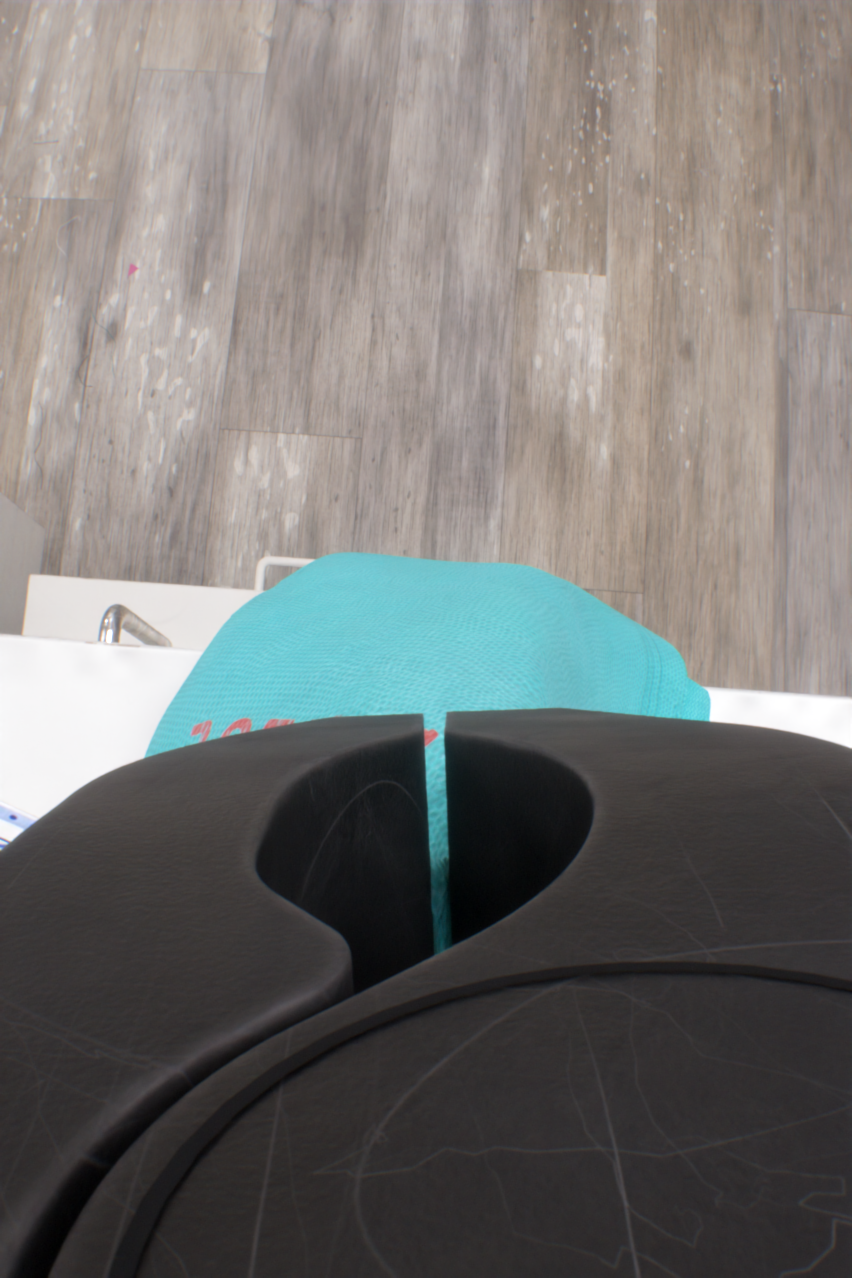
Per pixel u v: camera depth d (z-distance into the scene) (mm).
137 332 1403
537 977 50
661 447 1391
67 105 1455
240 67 1467
